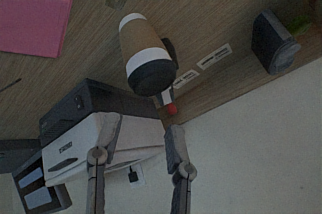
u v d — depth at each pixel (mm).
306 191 392
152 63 189
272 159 435
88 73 321
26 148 495
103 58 297
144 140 378
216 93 502
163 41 293
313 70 402
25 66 260
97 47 270
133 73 197
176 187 103
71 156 317
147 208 659
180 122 566
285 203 412
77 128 316
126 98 398
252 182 457
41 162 532
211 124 537
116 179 777
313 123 395
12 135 458
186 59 384
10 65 249
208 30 317
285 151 421
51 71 286
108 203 796
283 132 426
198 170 550
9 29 195
